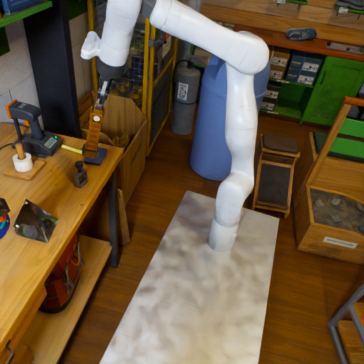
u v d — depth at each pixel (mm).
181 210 1350
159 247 1194
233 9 3301
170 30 737
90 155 1101
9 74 1484
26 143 1304
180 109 2973
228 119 907
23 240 1001
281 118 3580
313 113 3404
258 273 1153
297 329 1773
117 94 2366
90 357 1559
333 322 1757
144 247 2083
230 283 1110
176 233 1253
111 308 1754
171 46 2814
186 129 3112
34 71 1644
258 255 1213
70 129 1830
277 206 2353
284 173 2429
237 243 1247
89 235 2080
